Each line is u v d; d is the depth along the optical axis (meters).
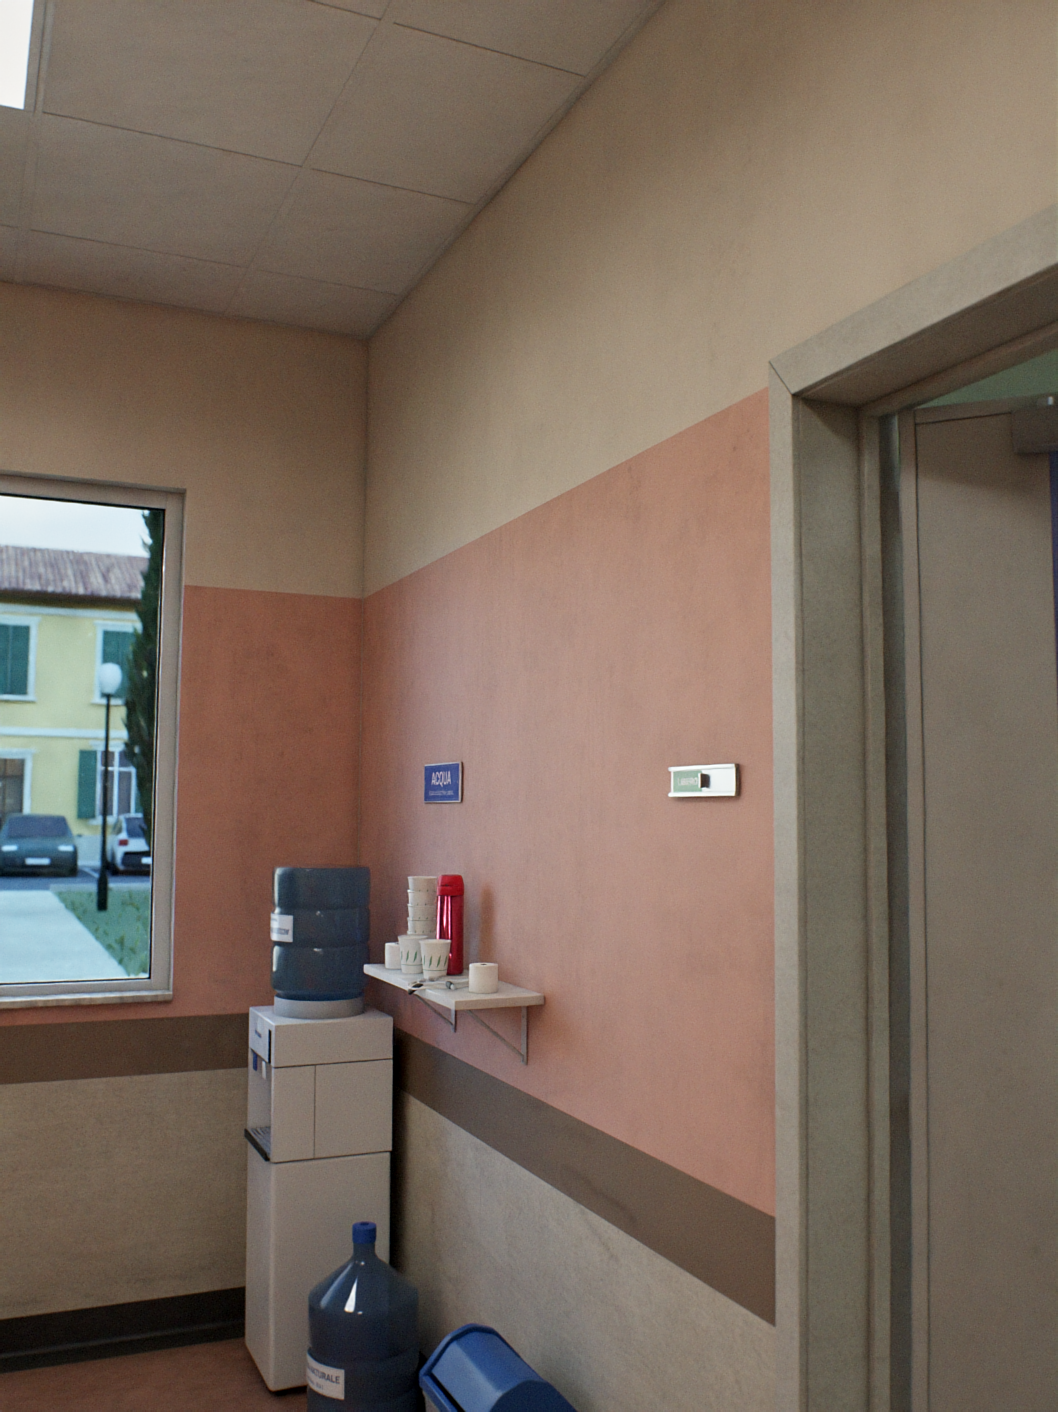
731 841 1.942
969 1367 1.695
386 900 3.510
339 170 2.859
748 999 1.881
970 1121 1.723
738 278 1.986
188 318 3.676
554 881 2.518
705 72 2.102
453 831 3.050
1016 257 1.418
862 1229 1.754
